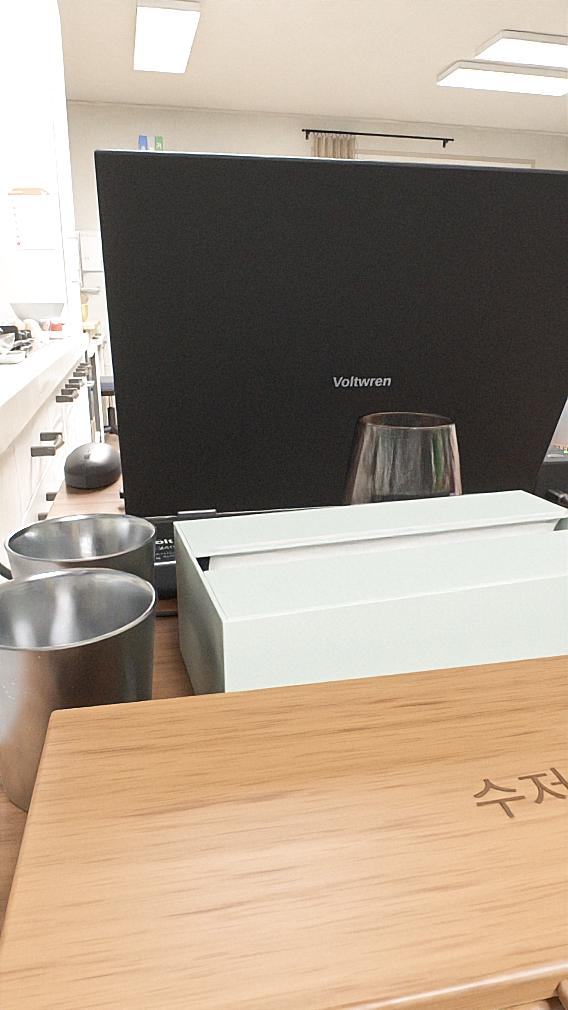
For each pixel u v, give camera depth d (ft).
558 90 14.413
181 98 15.623
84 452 2.401
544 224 1.484
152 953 0.442
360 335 1.572
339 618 0.851
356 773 0.617
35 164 7.922
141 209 1.308
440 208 1.418
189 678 1.148
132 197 1.291
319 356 1.587
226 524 1.164
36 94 7.728
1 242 8.061
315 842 0.536
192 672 1.106
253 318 1.496
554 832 0.545
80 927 0.461
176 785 0.601
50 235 8.164
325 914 0.471
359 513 1.225
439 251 1.478
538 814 0.565
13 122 7.752
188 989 0.418
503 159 18.456
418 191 1.387
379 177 1.355
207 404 1.611
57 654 0.743
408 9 10.882
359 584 0.912
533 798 0.583
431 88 14.891
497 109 16.449
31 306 7.645
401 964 0.434
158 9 10.502
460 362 1.672
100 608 0.965
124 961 0.436
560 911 0.472
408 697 0.737
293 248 1.413
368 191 1.368
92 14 11.036
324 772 0.618
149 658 0.855
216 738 0.667
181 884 0.496
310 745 0.657
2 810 0.842
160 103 16.001
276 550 1.073
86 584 0.961
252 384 1.600
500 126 18.011
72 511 2.086
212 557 1.044
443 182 1.385
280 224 1.377
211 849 0.529
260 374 1.587
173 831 0.548
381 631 0.876
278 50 12.679
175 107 16.217
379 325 1.565
